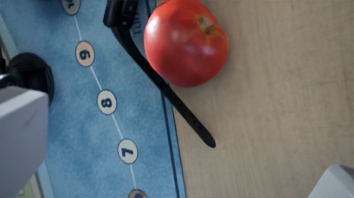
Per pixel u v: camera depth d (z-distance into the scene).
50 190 0.301
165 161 0.233
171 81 0.174
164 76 0.172
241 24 0.191
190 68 0.155
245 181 0.206
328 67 0.173
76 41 0.257
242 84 0.196
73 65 0.264
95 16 0.244
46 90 0.274
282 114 0.187
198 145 0.219
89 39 0.250
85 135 0.270
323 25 0.171
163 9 0.156
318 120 0.179
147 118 0.235
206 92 0.209
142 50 0.227
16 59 0.287
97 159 0.267
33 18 0.276
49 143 0.293
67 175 0.288
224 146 0.209
